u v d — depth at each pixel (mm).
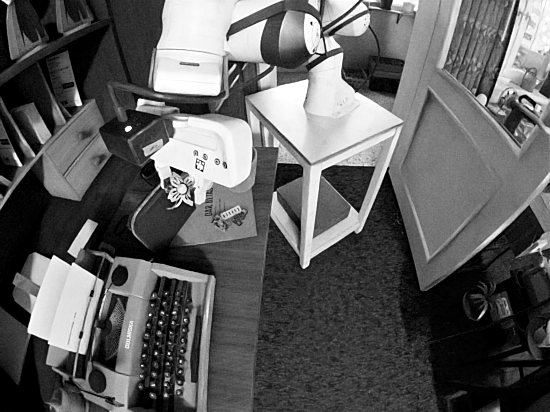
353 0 525
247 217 527
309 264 1201
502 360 706
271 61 286
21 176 295
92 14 356
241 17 255
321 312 1010
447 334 883
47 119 422
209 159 253
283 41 251
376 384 739
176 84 182
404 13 2321
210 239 478
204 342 302
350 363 823
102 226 464
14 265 300
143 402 204
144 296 315
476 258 1196
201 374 260
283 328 944
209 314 344
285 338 908
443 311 979
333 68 692
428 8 1046
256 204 561
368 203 1123
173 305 349
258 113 829
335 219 1172
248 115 934
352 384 747
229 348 321
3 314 188
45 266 333
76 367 167
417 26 1210
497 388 416
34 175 429
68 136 457
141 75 536
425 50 1152
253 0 262
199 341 311
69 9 282
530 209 564
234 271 433
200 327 321
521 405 293
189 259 441
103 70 489
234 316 366
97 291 280
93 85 516
